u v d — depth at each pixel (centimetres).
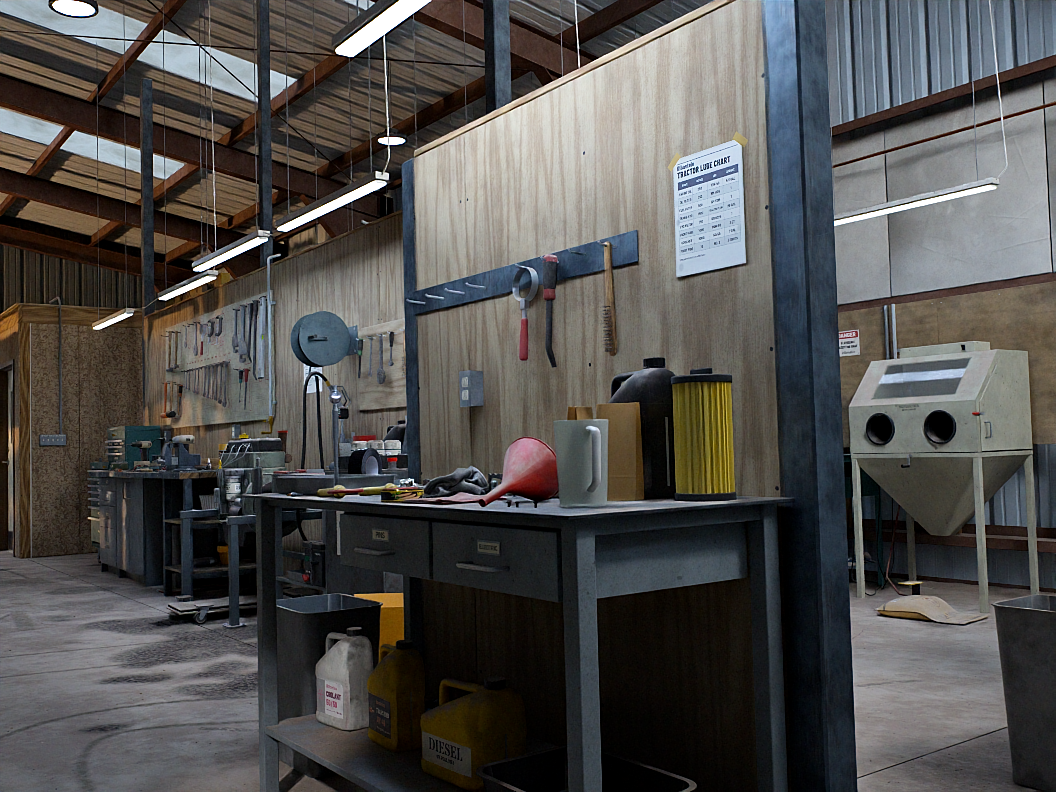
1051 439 619.1
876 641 512.0
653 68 249.2
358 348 628.6
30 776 330.7
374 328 621.8
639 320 252.7
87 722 396.2
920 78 715.1
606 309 256.1
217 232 1562.7
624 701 256.4
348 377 653.4
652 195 249.2
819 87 216.8
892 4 733.5
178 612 624.5
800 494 212.3
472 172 314.8
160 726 387.5
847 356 738.5
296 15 923.1
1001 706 383.9
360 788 310.3
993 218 665.4
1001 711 377.0
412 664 273.7
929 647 494.1
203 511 690.0
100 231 1718.6
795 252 213.7
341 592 519.0
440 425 329.3
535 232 288.1
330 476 316.9
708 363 233.7
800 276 212.6
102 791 313.9
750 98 224.0
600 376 264.7
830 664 208.8
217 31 969.7
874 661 466.6
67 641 572.7
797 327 213.2
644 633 250.6
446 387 326.5
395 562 236.9
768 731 209.8
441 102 1064.9
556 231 280.2
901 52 727.4
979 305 657.0
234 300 820.8
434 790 240.7
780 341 216.8
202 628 603.6
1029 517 620.2
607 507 197.3
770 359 219.0
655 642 247.4
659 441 222.8
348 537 256.8
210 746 359.2
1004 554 664.0
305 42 973.6
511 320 297.4
